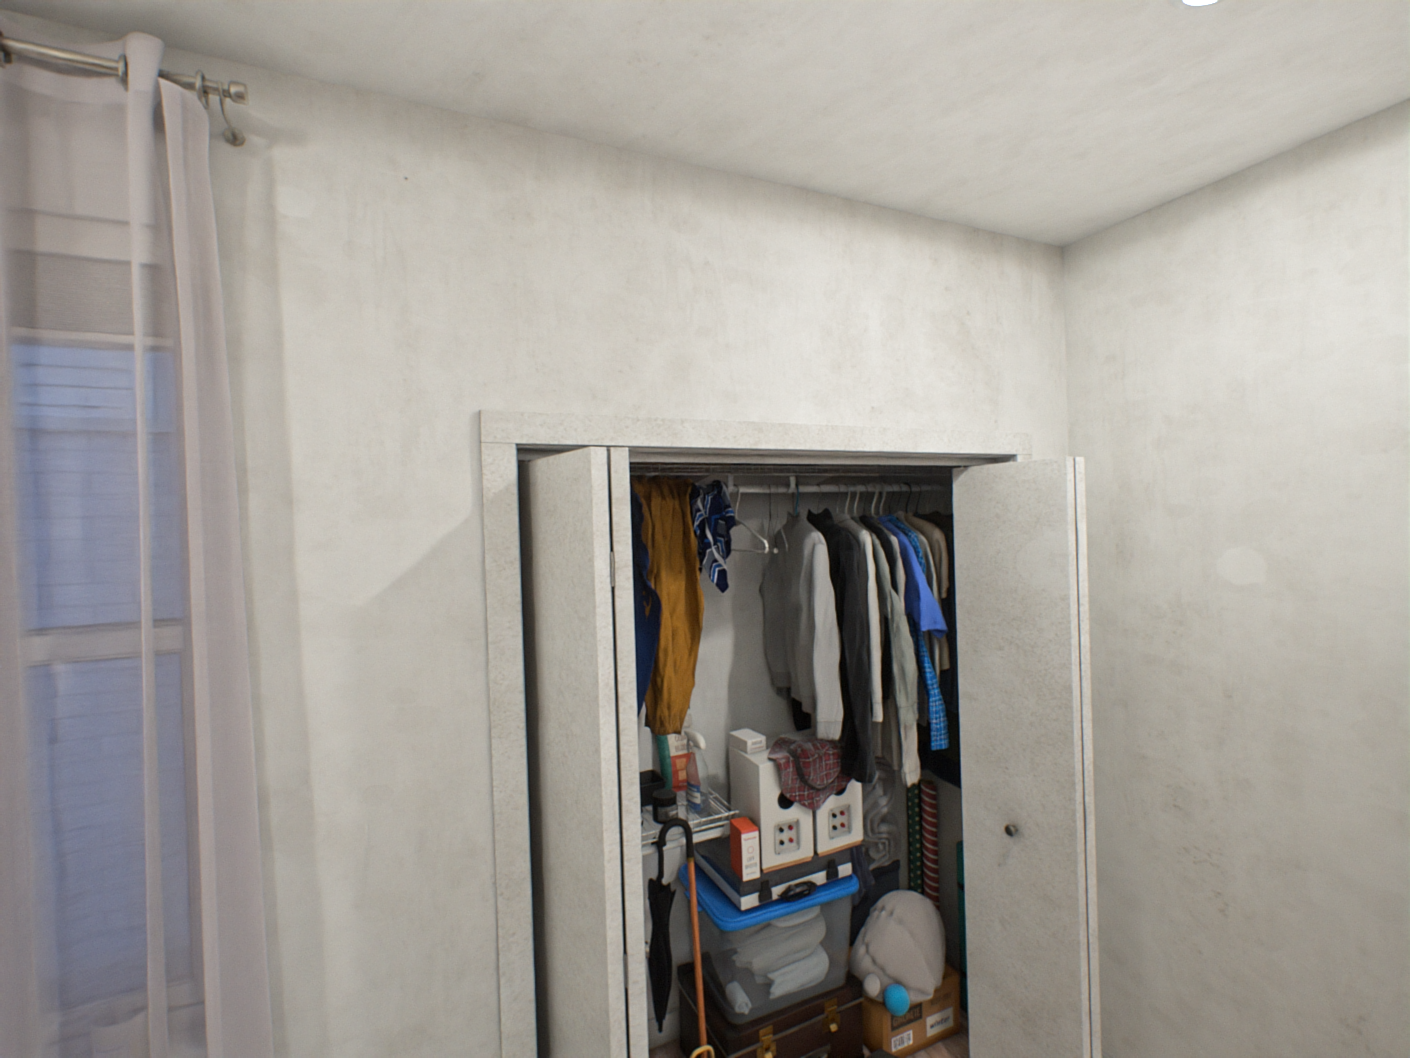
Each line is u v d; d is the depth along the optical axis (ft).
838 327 5.858
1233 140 5.167
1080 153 5.284
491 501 4.525
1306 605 5.322
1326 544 5.195
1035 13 3.786
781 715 8.478
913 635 7.500
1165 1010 6.423
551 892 4.650
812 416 5.731
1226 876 5.906
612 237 4.969
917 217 6.262
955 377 6.455
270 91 4.041
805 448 5.631
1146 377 6.395
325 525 4.148
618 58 4.041
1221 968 5.967
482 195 4.569
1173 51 4.138
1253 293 5.581
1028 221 6.487
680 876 7.497
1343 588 5.110
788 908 6.806
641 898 4.098
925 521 7.688
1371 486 4.945
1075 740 5.825
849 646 6.620
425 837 4.381
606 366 4.940
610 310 4.957
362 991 4.215
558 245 4.793
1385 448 4.868
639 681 6.566
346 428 4.202
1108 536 6.787
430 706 4.401
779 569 8.101
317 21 3.674
